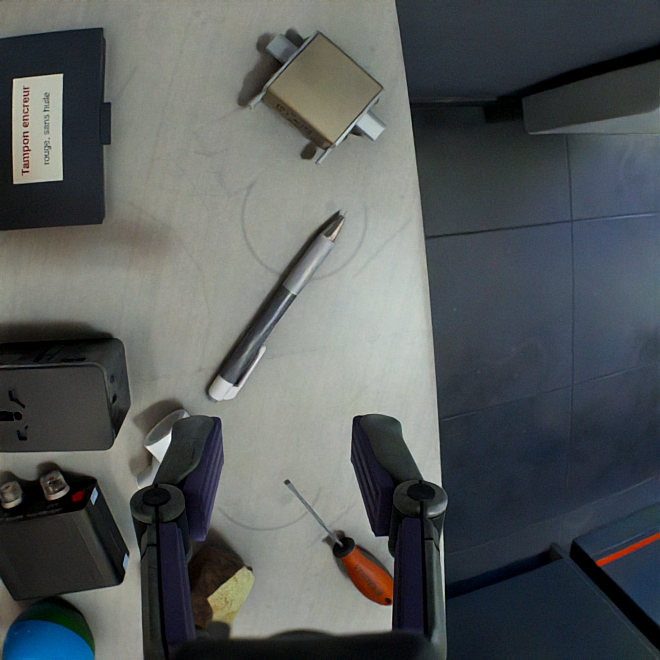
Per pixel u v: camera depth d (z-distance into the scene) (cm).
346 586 36.8
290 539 34.6
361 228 30.1
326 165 28.7
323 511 34.5
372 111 28.4
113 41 24.2
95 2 23.3
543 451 132.1
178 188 27.2
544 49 58.7
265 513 33.6
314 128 25.3
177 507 9.6
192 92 26.0
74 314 27.7
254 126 27.2
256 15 25.5
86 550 27.4
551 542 143.0
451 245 111.1
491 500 132.4
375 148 29.0
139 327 28.7
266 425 31.9
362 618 38.1
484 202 110.2
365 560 34.2
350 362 32.1
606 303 124.5
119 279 27.8
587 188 115.0
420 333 32.6
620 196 117.6
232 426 31.5
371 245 30.4
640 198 119.2
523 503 135.5
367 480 12.0
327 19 26.4
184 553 9.2
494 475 130.2
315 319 30.9
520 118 106.9
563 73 74.4
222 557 29.9
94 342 27.3
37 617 28.8
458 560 135.8
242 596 29.3
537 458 132.2
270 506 33.5
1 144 23.0
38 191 24.2
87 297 27.6
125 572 29.7
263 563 34.6
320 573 35.9
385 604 35.2
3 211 24.0
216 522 33.0
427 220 108.5
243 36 25.7
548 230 115.4
